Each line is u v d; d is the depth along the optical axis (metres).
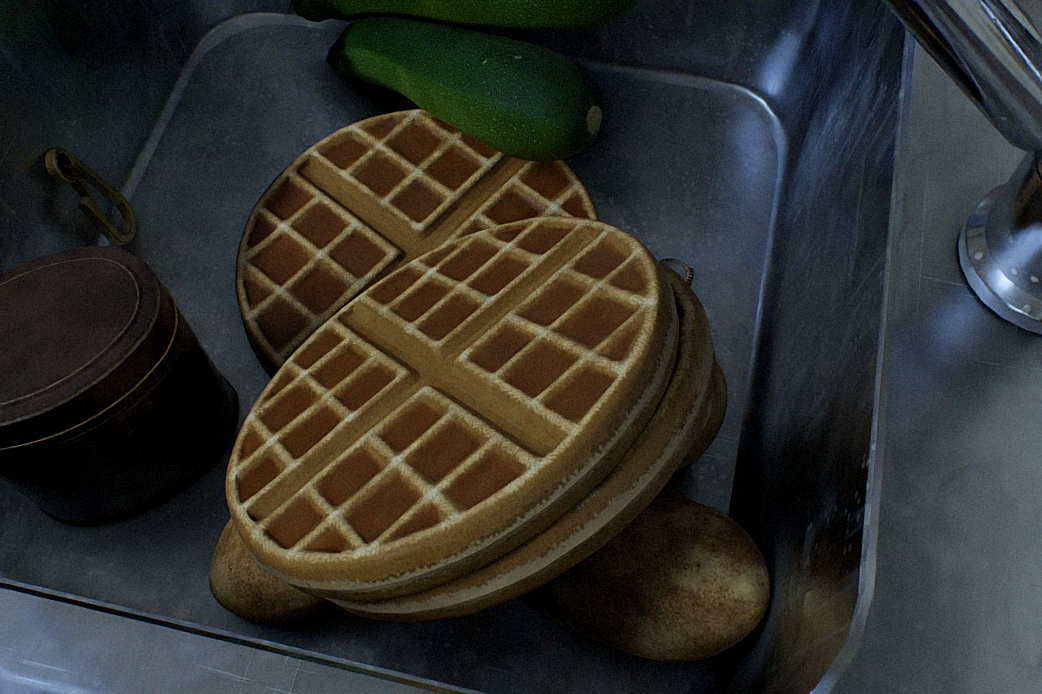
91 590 0.447
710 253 0.516
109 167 0.530
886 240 0.319
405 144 0.510
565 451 0.292
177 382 0.413
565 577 0.386
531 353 0.338
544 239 0.396
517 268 0.388
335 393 0.379
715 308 0.502
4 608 0.270
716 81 0.564
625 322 0.326
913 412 0.288
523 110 0.437
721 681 0.410
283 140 0.557
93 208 0.498
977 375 0.293
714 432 0.389
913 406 0.289
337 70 0.569
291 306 0.466
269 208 0.494
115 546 0.455
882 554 0.270
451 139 0.508
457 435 0.325
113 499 0.441
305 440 0.365
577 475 0.294
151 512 0.462
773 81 0.545
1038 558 0.268
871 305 0.319
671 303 0.334
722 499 0.457
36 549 0.456
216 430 0.460
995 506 0.275
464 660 0.428
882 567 0.268
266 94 0.573
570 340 0.332
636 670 0.424
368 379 0.378
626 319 0.330
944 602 0.264
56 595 0.274
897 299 0.305
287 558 0.315
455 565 0.294
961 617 0.262
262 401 0.400
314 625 0.437
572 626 0.394
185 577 0.448
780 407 0.424
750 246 0.517
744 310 0.501
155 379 0.399
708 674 0.422
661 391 0.316
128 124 0.540
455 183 0.496
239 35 0.594
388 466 0.326
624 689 0.421
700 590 0.357
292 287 0.471
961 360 0.295
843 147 0.416
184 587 0.446
